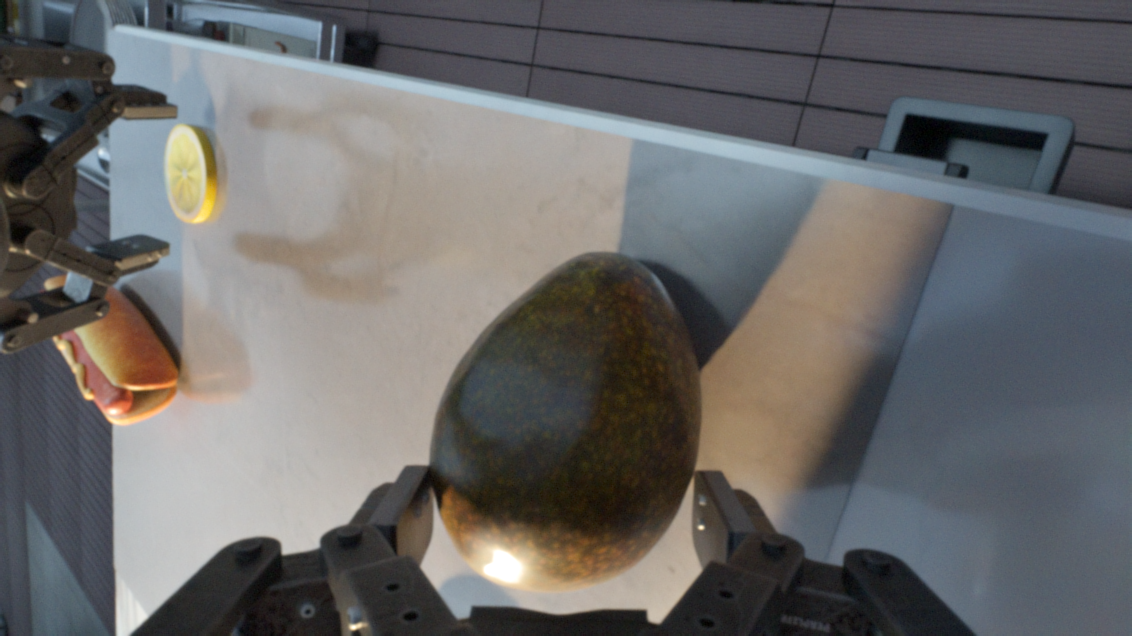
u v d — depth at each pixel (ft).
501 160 0.783
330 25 5.053
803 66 3.426
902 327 0.530
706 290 0.635
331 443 1.092
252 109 1.130
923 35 3.075
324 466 1.115
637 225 0.675
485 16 4.767
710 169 0.618
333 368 1.063
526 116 0.751
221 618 0.352
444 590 0.946
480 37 4.821
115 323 1.420
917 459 0.537
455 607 0.934
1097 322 0.455
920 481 0.537
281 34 4.970
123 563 1.855
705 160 0.620
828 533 0.587
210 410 1.376
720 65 3.705
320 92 0.999
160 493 1.612
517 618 0.360
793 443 0.598
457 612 0.933
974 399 0.507
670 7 3.854
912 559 0.548
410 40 5.300
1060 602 0.487
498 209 0.795
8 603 18.196
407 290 0.922
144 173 1.452
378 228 0.947
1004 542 0.505
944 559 0.533
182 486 1.518
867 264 0.542
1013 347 0.487
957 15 2.983
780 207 0.581
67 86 1.011
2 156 0.881
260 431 1.246
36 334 1.016
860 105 3.277
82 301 1.098
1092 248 0.453
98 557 12.339
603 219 0.701
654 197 0.659
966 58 2.980
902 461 0.544
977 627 0.523
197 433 1.431
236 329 1.260
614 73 4.143
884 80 3.198
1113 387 0.454
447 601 0.944
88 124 0.972
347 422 1.055
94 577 12.652
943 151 1.800
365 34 5.652
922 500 0.538
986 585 0.516
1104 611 0.471
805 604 0.414
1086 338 0.460
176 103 1.313
